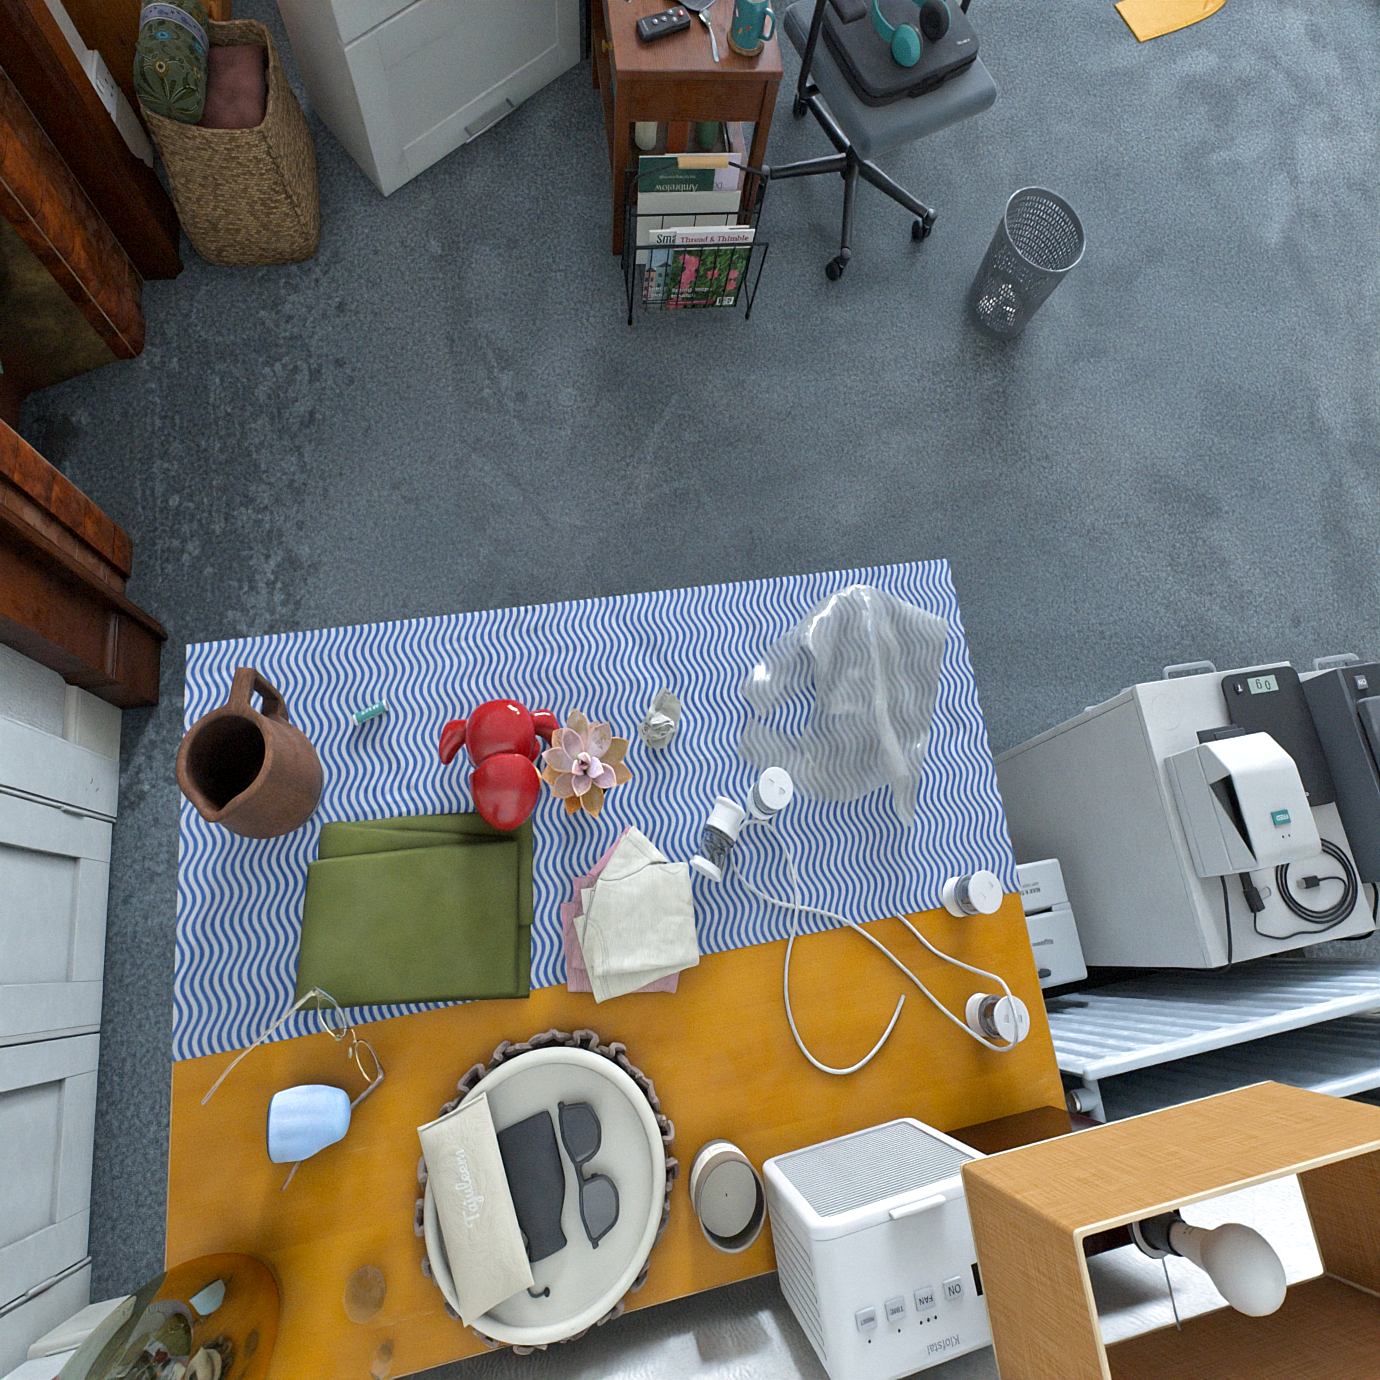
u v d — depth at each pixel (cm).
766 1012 104.8
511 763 98.6
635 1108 94.9
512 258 218.0
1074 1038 123.9
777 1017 104.8
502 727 100.3
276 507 189.5
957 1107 105.1
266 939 98.5
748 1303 99.5
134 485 186.0
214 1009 95.6
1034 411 229.9
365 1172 93.5
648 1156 94.6
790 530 208.0
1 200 153.1
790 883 109.7
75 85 160.5
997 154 255.4
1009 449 225.1
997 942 111.8
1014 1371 69.3
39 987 139.1
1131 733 140.2
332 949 96.0
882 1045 105.8
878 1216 76.0
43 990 140.0
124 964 159.7
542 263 219.0
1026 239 228.4
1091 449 229.3
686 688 115.0
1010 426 227.3
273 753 87.9
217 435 192.2
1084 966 150.5
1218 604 221.3
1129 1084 128.1
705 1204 92.4
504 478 200.1
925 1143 92.4
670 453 208.9
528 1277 87.9
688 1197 97.7
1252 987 135.5
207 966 96.8
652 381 214.0
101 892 159.2
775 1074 102.9
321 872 98.2
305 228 199.9
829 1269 74.5
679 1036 102.5
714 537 204.2
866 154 193.2
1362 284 263.8
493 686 111.0
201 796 85.8
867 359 226.3
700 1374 85.6
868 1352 72.8
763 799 103.0
